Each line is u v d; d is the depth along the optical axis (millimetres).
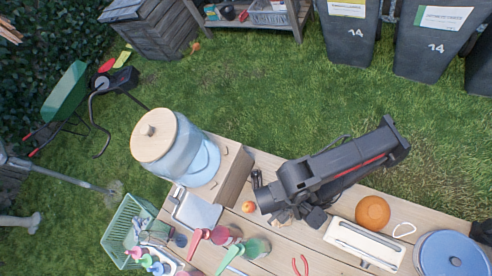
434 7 958
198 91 2270
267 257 731
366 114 1559
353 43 1517
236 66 2227
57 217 2337
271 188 480
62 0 2765
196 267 798
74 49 3174
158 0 2047
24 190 2922
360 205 667
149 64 2824
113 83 2674
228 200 795
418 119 1415
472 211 1079
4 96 2566
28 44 2522
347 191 727
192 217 886
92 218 2131
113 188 2162
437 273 476
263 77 2051
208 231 608
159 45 2434
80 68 2558
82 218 2189
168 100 2337
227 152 751
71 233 2168
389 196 668
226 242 673
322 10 1363
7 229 2695
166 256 852
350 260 635
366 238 542
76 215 2206
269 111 1885
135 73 2705
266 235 764
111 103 2753
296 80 1915
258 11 1857
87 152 2589
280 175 445
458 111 1309
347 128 1595
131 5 1949
